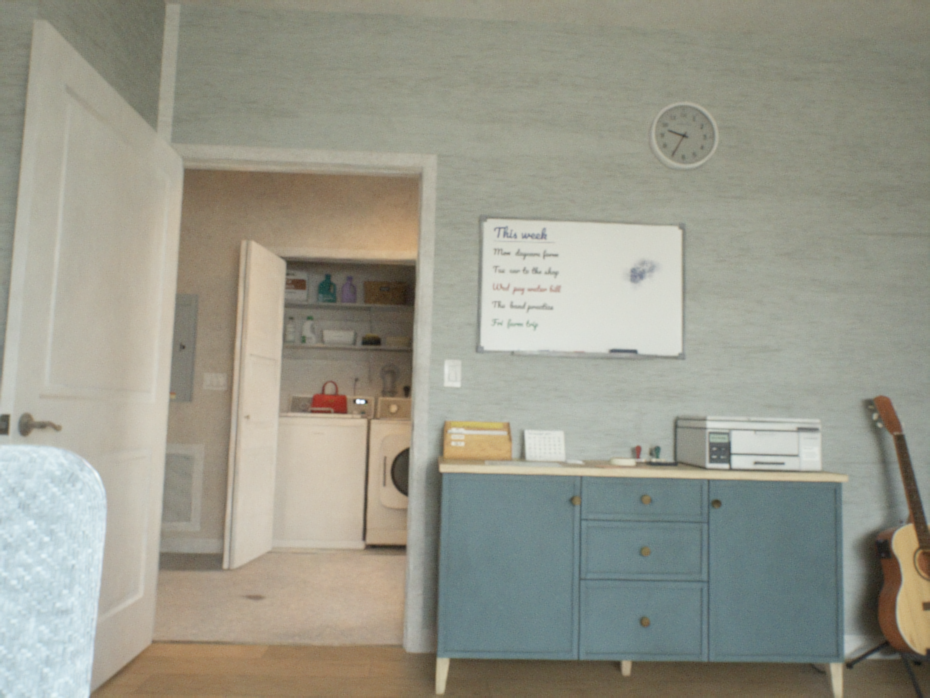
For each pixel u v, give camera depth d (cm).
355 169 305.7
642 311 300.4
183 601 347.8
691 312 302.5
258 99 302.9
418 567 286.9
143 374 265.5
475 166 304.2
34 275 190.7
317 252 484.3
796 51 314.9
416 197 492.0
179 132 300.2
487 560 245.4
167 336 287.7
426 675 259.6
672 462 271.6
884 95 314.8
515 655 242.3
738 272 304.9
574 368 298.3
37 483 35.7
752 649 246.4
